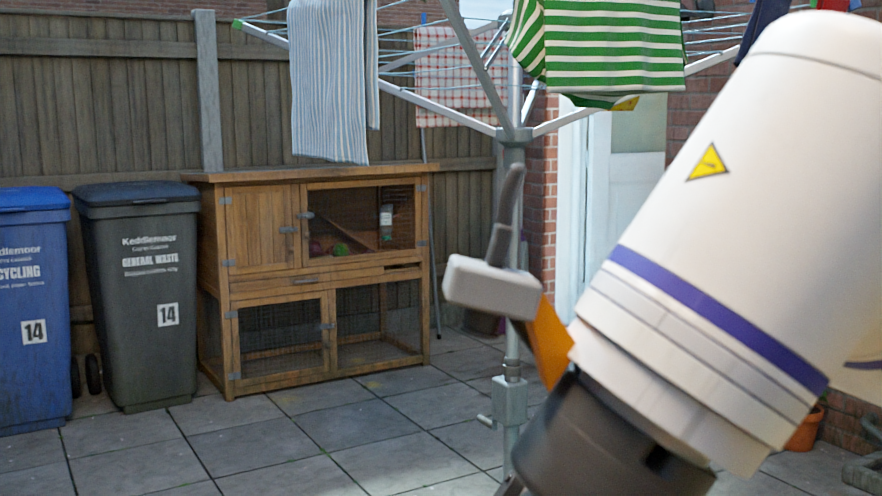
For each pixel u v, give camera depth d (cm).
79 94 394.3
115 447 337.3
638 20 171.7
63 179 392.8
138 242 358.6
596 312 32.4
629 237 33.5
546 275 504.1
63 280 347.2
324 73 196.2
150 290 365.4
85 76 394.8
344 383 412.7
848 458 323.1
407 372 429.1
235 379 387.6
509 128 226.8
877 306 30.7
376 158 477.6
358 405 382.4
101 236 351.0
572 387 33.3
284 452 331.6
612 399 32.3
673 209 31.8
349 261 407.8
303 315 469.7
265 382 395.3
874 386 36.2
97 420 366.3
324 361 409.2
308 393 398.7
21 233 335.2
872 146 28.8
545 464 32.4
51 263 342.8
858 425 325.1
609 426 31.4
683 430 29.9
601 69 168.5
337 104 189.0
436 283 486.0
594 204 501.5
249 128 438.3
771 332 29.3
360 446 336.9
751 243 29.5
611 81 170.9
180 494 296.2
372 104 180.9
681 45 180.1
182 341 377.4
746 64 33.2
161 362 374.3
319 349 470.2
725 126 31.8
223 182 371.1
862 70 29.2
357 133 183.1
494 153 515.2
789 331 29.3
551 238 501.7
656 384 30.1
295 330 466.4
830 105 29.4
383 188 466.0
